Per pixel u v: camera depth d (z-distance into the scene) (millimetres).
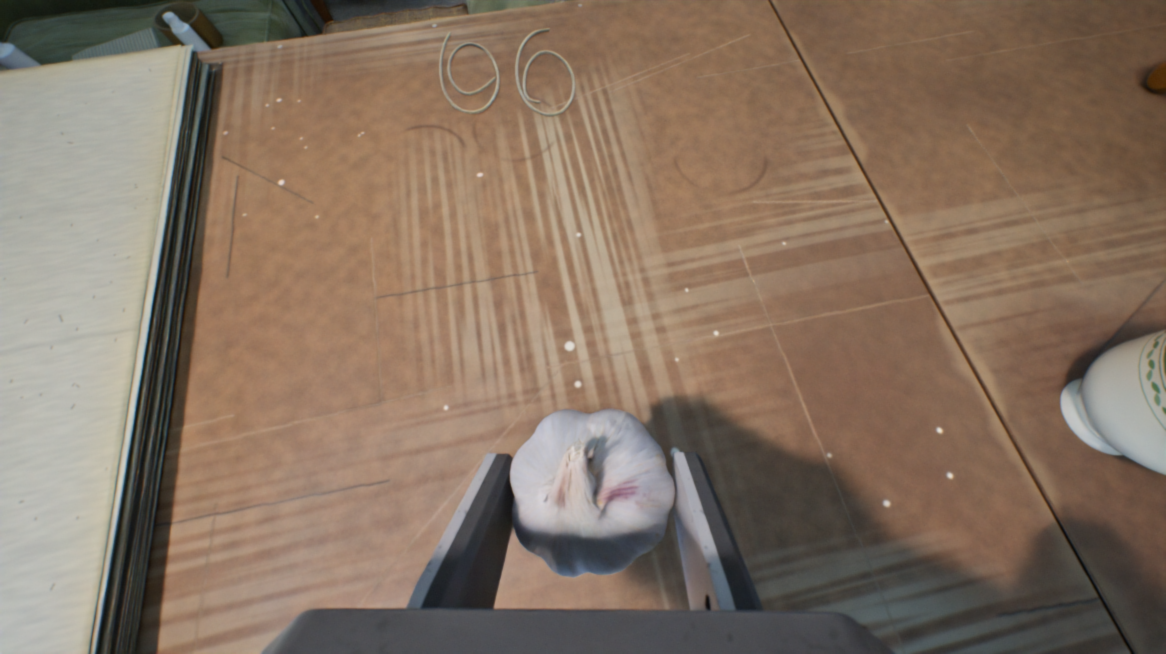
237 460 225
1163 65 309
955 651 195
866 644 59
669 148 302
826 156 300
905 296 260
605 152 301
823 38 344
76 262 242
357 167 295
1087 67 331
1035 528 214
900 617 200
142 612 200
